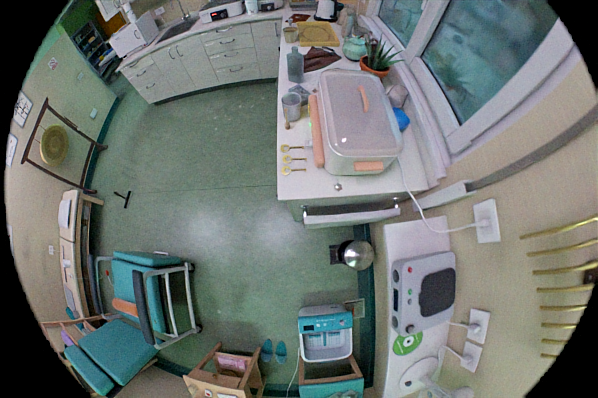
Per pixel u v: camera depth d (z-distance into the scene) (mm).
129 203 1386
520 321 134
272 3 961
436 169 537
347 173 582
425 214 656
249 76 1655
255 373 863
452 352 308
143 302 590
